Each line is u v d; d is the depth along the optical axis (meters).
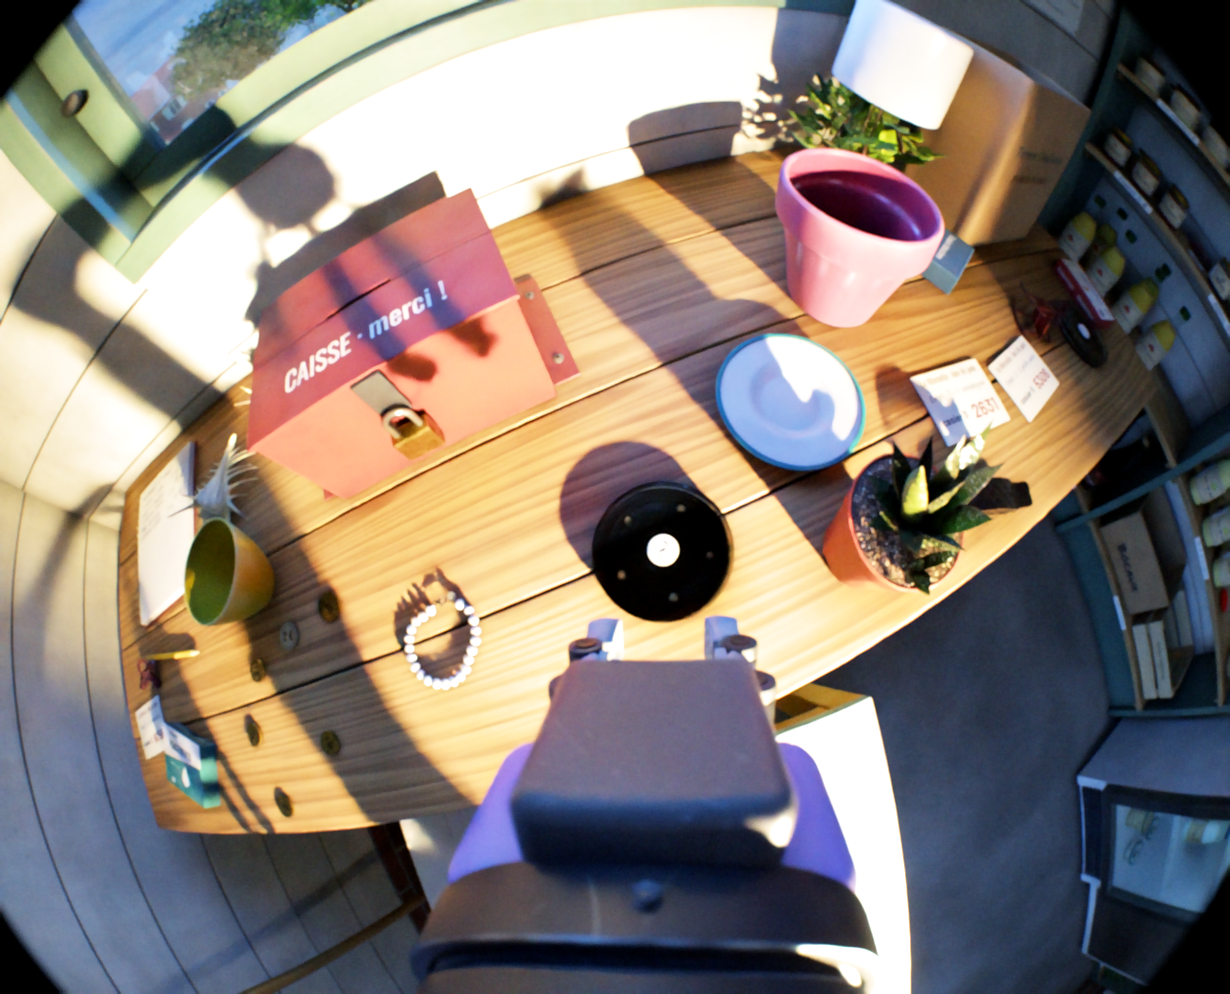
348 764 0.297
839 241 0.245
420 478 0.364
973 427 0.302
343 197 0.339
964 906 0.689
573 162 0.418
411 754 0.294
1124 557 0.706
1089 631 0.875
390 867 0.856
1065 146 0.185
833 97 0.269
